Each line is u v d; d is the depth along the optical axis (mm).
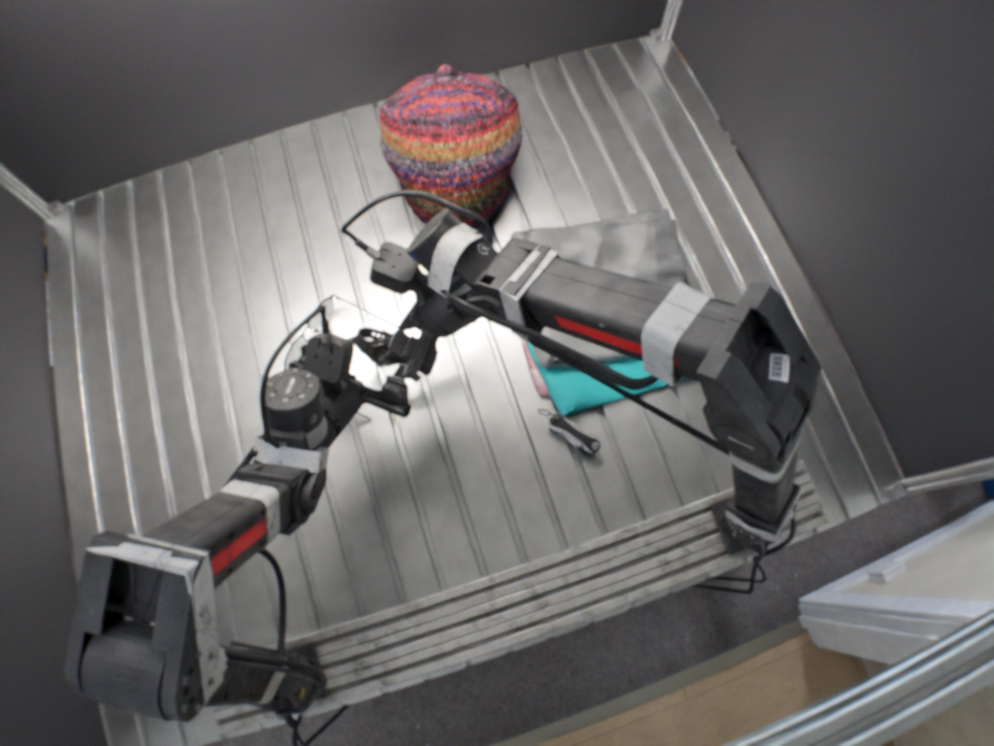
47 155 849
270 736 1335
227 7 747
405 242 928
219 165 976
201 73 830
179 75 818
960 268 618
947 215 613
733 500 648
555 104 1010
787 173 876
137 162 940
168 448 830
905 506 1498
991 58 491
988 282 585
